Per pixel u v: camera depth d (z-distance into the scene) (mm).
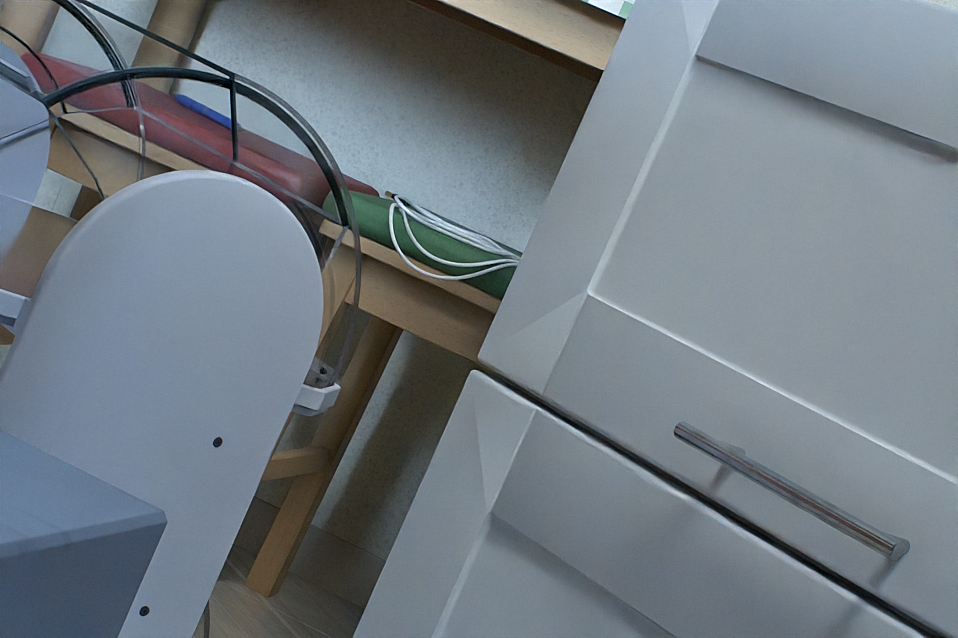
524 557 1693
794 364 1548
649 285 1672
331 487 2569
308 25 2578
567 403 1694
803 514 1499
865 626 1438
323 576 2555
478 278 2076
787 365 1553
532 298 1753
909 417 1465
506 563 1706
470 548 1730
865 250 1529
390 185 2556
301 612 2408
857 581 1453
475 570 1729
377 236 2100
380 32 2560
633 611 1597
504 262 2081
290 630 2316
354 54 2566
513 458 1723
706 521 1561
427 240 2087
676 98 1700
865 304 1516
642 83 1726
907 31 1544
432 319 2117
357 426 2562
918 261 1493
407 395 2550
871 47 1565
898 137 1534
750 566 1521
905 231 1508
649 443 1620
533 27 2090
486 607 1709
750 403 1560
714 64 1683
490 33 2468
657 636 1574
